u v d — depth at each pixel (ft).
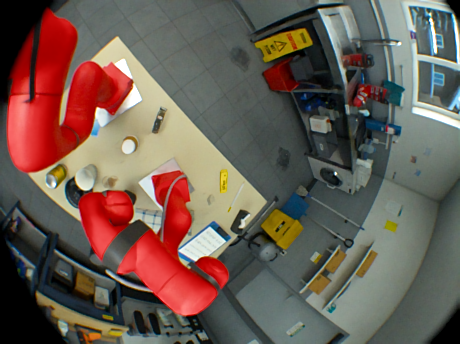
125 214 0.743
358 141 4.916
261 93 5.222
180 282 0.552
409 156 4.327
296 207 7.987
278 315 5.315
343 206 7.087
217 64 4.002
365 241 5.289
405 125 3.762
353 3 2.073
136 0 1.768
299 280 5.746
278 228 6.920
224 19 3.479
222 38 3.738
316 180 9.073
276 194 7.480
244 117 5.152
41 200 1.552
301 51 5.105
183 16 2.813
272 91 5.464
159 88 1.547
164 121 1.723
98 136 1.251
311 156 7.492
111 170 1.458
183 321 4.017
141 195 1.790
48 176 0.669
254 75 4.822
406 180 5.131
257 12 3.082
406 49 1.958
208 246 2.755
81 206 0.508
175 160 1.930
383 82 3.496
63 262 1.617
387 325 1.788
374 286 3.653
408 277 2.820
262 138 5.886
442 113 2.203
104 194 0.667
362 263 4.111
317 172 8.389
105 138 1.318
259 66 4.802
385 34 2.173
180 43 3.161
